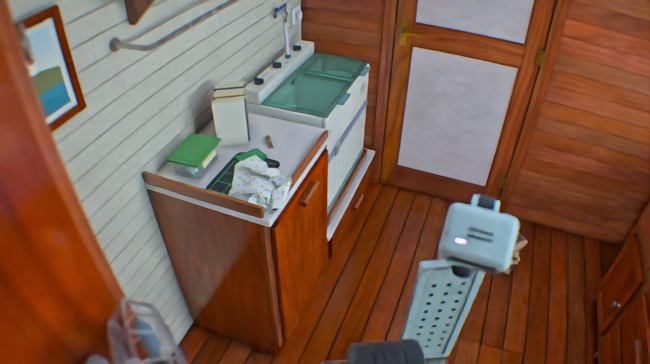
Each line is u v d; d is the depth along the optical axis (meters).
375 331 2.023
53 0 0.921
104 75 1.163
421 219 2.593
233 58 1.802
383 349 0.670
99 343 0.484
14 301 0.352
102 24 1.097
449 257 0.527
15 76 0.307
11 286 0.347
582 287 2.194
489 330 2.016
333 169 2.078
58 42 0.966
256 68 2.014
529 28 1.915
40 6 0.892
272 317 1.696
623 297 1.663
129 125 1.322
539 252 2.393
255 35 1.919
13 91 0.309
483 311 2.101
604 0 1.688
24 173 0.340
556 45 1.897
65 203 0.396
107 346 0.500
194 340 1.960
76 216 0.414
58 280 0.404
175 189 1.416
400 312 2.104
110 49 1.155
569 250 2.401
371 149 2.694
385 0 2.084
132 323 0.544
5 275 0.338
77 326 0.442
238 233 1.430
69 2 0.968
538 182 2.393
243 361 1.891
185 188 1.392
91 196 1.235
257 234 1.395
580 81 1.960
